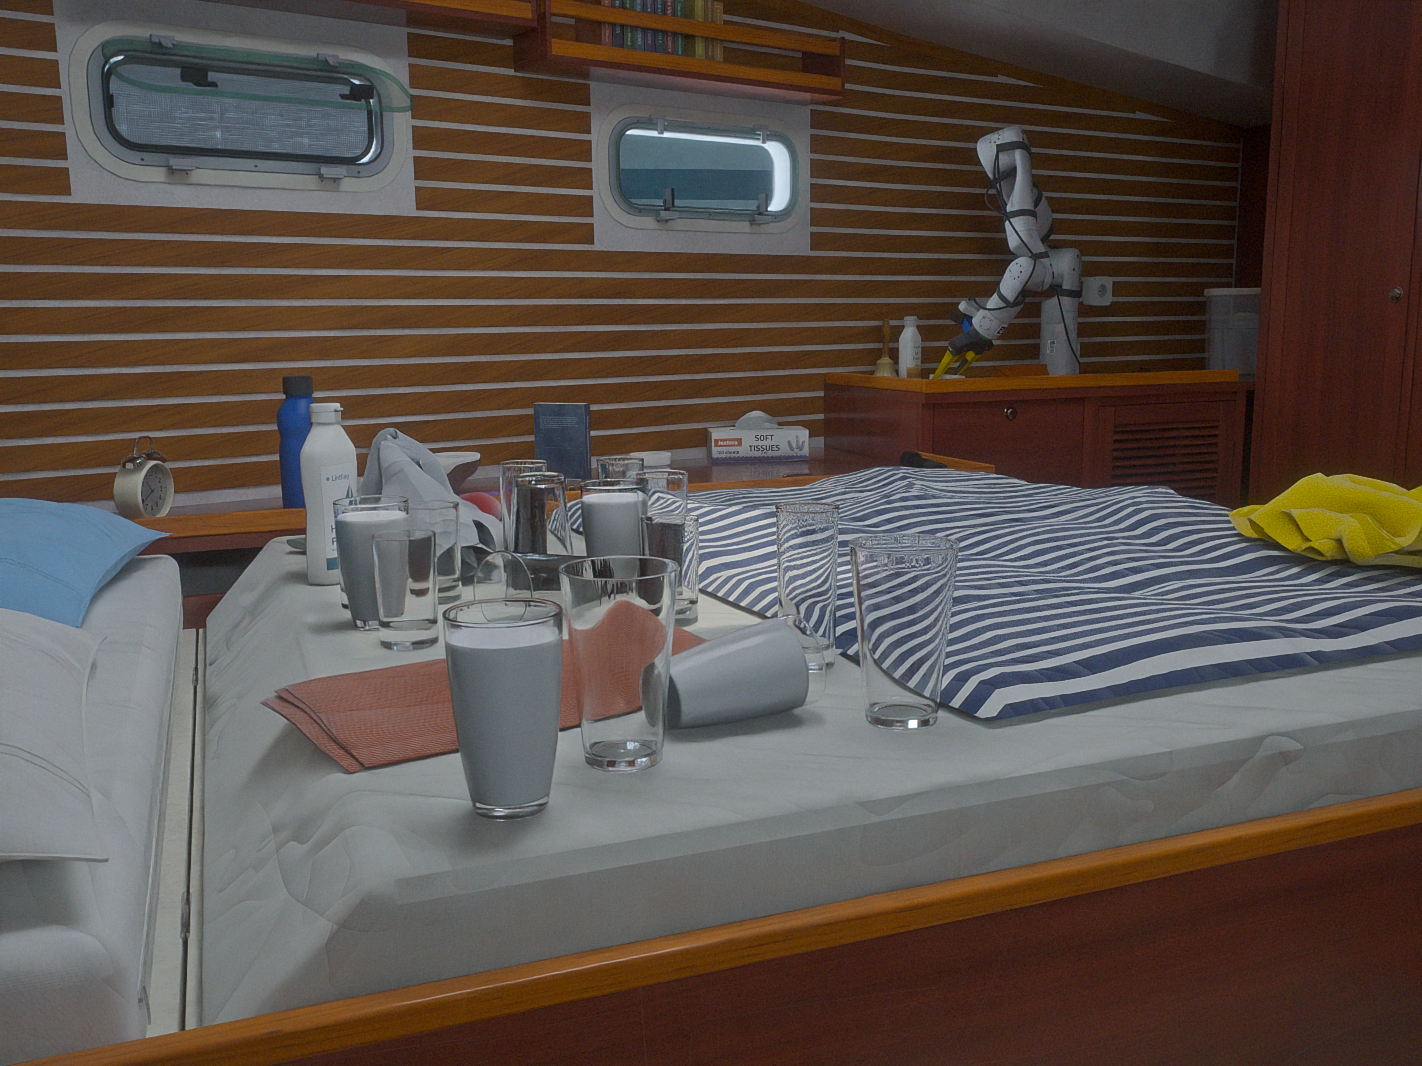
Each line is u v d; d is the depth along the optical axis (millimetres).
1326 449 2911
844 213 3186
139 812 935
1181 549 1561
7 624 1074
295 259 2393
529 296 2695
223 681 1524
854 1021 876
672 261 2899
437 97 2516
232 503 2352
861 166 3199
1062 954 935
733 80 2763
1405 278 2680
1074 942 937
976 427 2844
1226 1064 1016
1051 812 947
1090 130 3592
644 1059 820
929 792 910
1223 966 997
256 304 2366
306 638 1350
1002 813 930
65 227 2157
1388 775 1073
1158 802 984
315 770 996
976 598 1337
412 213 2521
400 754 967
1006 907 904
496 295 2649
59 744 850
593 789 904
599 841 826
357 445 2514
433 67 2503
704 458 3002
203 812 1238
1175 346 3900
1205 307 3943
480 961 799
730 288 3007
